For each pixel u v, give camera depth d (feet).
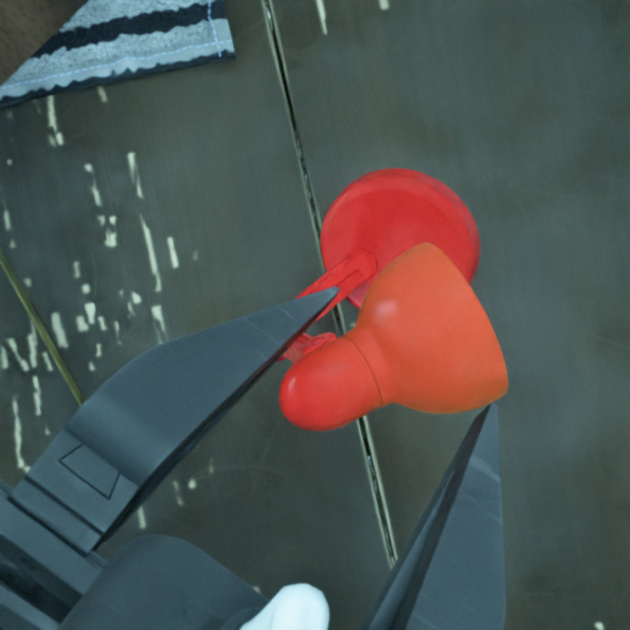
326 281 1.439
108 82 2.117
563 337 2.060
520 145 2.091
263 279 2.082
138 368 1.103
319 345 1.266
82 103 2.118
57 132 2.115
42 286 2.092
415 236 1.454
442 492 1.228
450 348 1.185
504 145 2.092
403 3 2.119
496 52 2.107
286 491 2.049
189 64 2.106
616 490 2.035
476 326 1.184
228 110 2.110
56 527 1.058
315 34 2.119
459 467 1.221
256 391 2.065
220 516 2.048
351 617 2.028
